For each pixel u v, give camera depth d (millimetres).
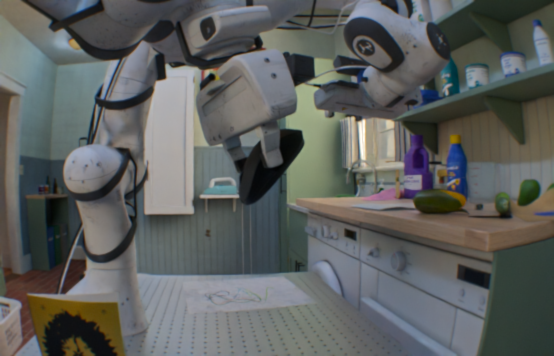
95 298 416
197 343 683
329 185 2970
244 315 856
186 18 405
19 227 3564
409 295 883
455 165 1391
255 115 381
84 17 372
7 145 3480
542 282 552
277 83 363
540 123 1094
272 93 359
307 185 2942
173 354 625
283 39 3388
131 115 714
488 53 1394
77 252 4672
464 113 1545
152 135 3036
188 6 398
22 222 3684
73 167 625
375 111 769
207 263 3222
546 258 553
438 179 1850
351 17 575
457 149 1400
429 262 796
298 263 2315
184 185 3067
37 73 3996
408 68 582
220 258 3241
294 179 2927
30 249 3806
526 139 1188
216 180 3148
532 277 545
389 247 1001
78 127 4740
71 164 628
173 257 3177
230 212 3266
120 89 699
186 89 3090
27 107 3804
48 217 4536
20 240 3559
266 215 3315
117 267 703
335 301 951
